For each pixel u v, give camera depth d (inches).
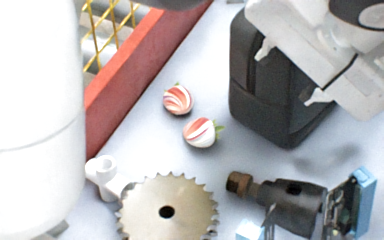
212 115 50.16
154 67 52.07
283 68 43.59
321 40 39.62
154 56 51.56
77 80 21.86
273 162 47.75
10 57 19.90
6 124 20.71
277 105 45.49
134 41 49.29
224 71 52.35
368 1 32.78
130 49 48.89
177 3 20.04
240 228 39.99
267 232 41.47
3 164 21.36
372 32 37.23
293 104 45.28
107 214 46.08
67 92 21.46
